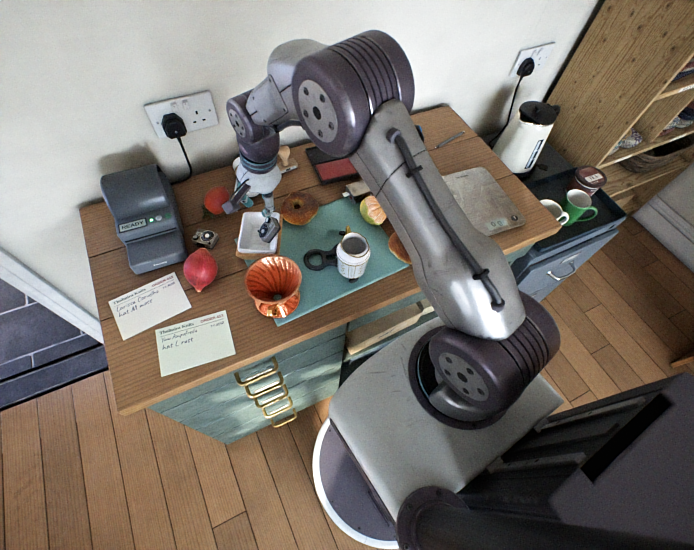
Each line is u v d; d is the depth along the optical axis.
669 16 1.012
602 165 1.371
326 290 0.836
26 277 1.014
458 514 0.305
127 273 0.827
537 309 0.371
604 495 0.272
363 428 0.453
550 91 1.421
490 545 0.220
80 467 1.415
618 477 0.279
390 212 0.356
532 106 1.166
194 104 0.842
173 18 0.702
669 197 2.037
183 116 0.853
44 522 1.326
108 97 0.761
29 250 0.970
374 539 1.159
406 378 0.487
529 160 1.246
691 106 1.471
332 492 1.215
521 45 1.159
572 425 0.400
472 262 0.319
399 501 0.417
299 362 0.979
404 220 0.346
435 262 0.341
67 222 0.953
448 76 1.129
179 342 0.754
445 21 0.969
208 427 1.101
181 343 0.753
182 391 0.736
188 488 1.402
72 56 0.682
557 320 1.852
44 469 1.405
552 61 1.285
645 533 0.262
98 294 0.798
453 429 0.459
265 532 1.348
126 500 1.373
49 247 0.989
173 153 0.930
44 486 1.380
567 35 1.215
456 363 0.376
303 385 1.190
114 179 0.791
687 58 1.010
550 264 1.229
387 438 0.449
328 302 0.821
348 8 0.832
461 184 0.999
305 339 0.805
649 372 1.745
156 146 0.894
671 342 1.830
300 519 1.375
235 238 0.891
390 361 0.497
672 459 0.287
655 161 1.721
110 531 1.323
